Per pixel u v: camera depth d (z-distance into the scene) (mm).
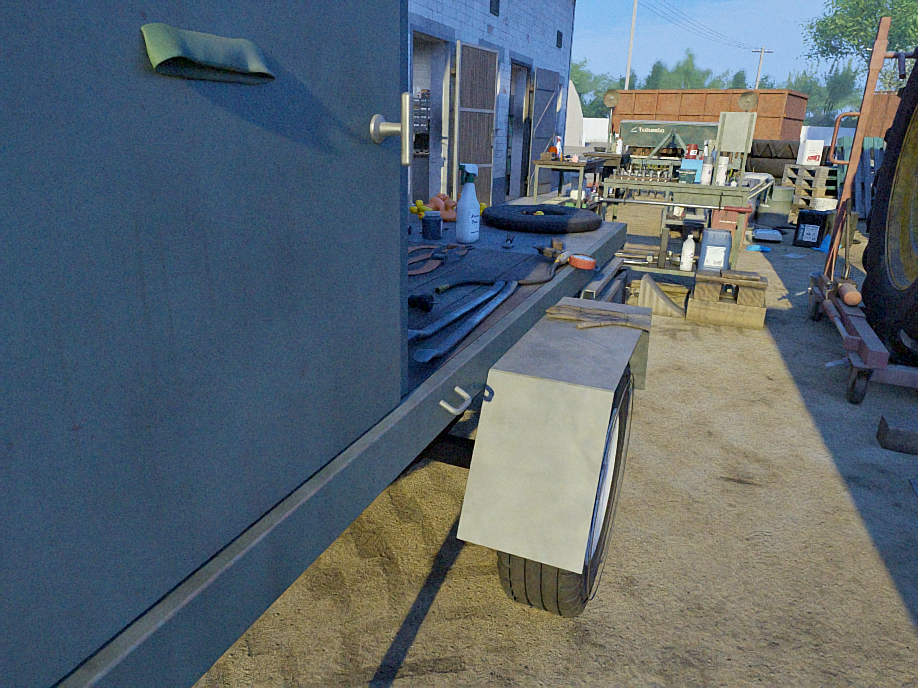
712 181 3946
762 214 8183
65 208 384
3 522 378
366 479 784
